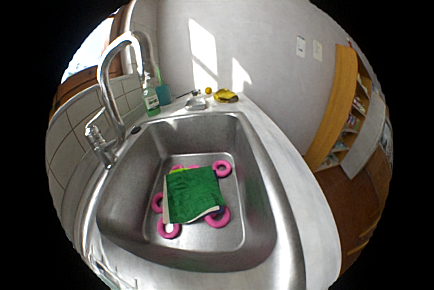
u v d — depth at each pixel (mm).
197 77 662
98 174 161
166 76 621
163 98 494
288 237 87
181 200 300
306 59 478
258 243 132
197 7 238
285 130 1013
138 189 252
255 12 265
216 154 462
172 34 390
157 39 390
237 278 58
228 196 317
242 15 303
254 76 663
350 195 668
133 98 373
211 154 463
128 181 217
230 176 375
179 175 336
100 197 114
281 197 132
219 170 397
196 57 553
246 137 251
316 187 134
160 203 292
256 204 180
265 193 147
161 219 235
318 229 81
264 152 207
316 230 81
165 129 379
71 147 83
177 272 61
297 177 157
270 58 546
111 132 250
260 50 510
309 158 1184
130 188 219
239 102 476
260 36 425
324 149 890
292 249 72
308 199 122
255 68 617
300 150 1240
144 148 311
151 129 348
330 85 576
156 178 364
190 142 426
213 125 383
